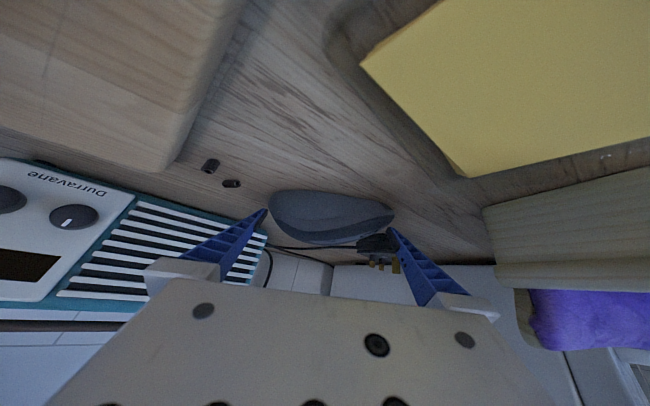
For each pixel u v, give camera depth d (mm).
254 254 252
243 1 54
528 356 215
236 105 94
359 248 246
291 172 142
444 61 59
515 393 61
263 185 166
